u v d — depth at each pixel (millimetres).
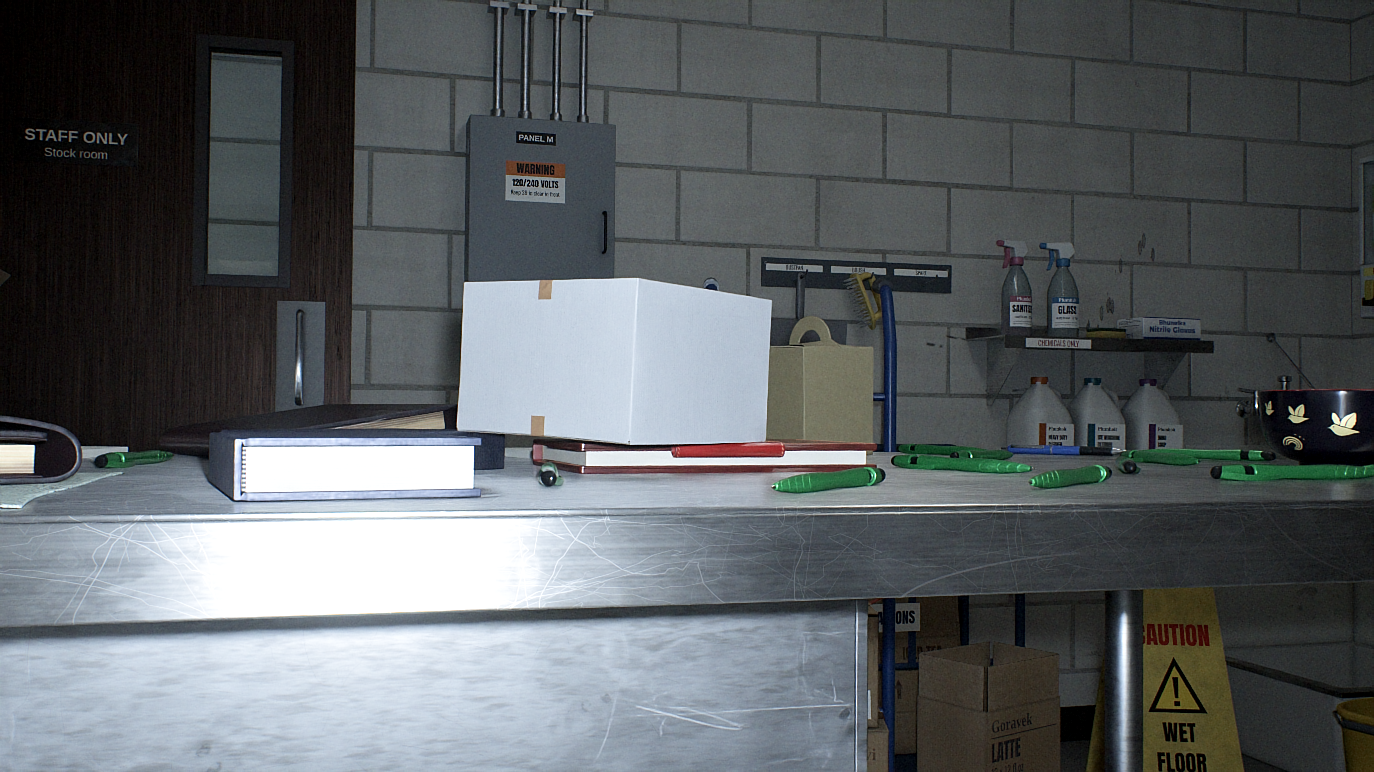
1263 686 3414
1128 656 1372
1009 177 3617
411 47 3172
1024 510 582
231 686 638
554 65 3213
